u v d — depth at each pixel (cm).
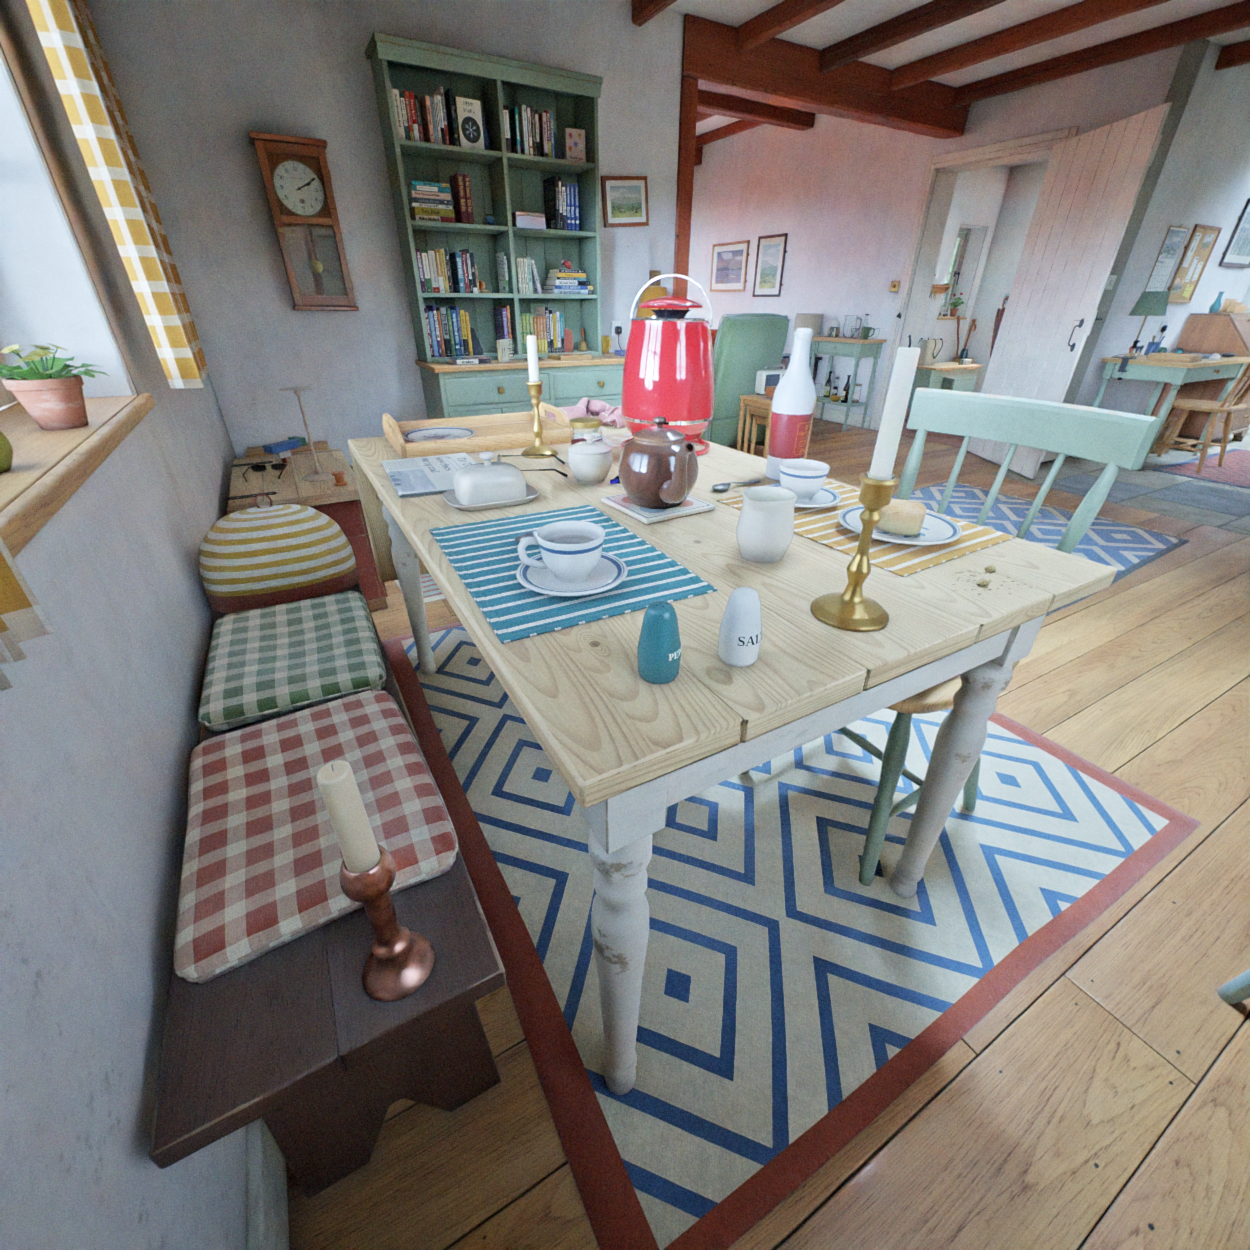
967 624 66.3
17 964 42.8
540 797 142.1
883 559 82.4
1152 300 391.8
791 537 80.2
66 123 131.2
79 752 60.0
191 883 66.7
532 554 83.4
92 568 76.6
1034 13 306.1
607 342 352.9
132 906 62.2
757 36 313.1
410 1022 58.0
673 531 92.8
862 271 530.5
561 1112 87.0
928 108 406.9
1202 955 108.9
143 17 220.7
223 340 273.8
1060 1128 85.9
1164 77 336.4
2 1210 35.8
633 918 66.0
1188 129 362.4
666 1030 96.8
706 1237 75.4
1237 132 390.1
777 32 305.2
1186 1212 78.1
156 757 80.5
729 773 63.2
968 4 281.1
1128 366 417.8
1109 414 98.8
